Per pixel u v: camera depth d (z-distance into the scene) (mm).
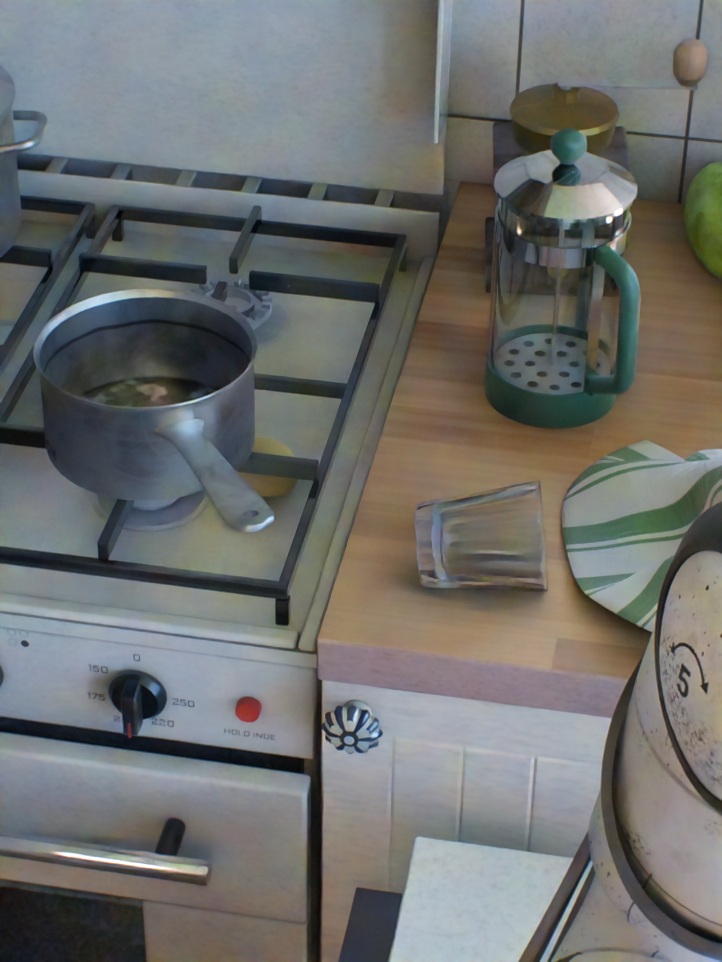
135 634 1538
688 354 1769
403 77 1873
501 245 1624
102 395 1675
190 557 1604
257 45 1881
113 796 1596
